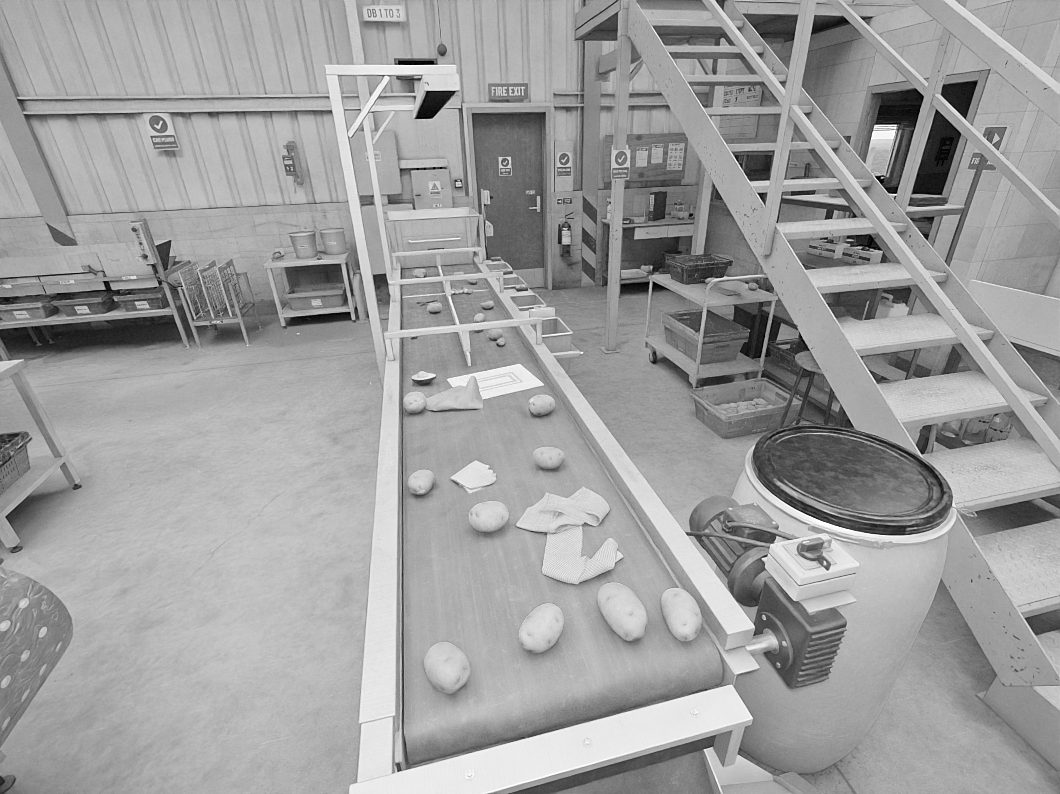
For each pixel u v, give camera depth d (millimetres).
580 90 5691
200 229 5379
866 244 6469
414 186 5538
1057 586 1610
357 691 1746
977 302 2377
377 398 3826
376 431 3372
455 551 1187
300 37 4939
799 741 1353
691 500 2629
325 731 1627
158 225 5277
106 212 5197
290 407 3730
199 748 1591
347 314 5851
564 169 5959
